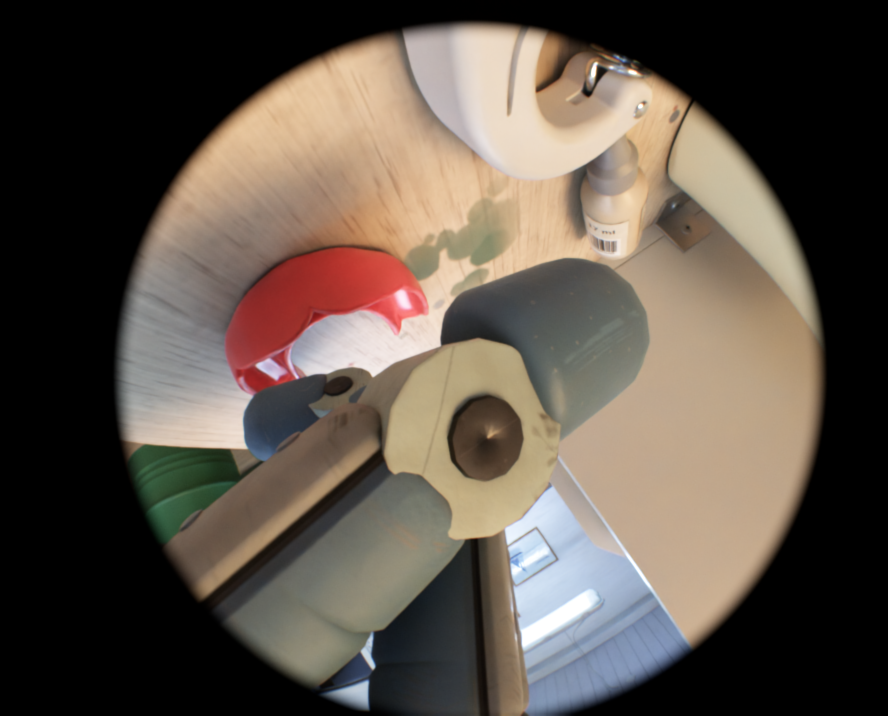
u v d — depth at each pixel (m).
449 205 0.091
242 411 0.115
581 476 0.173
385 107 0.057
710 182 0.121
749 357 0.172
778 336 0.172
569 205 0.127
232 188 0.053
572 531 2.484
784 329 0.172
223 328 0.079
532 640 1.678
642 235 0.200
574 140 0.063
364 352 0.133
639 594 2.284
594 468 0.173
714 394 0.171
